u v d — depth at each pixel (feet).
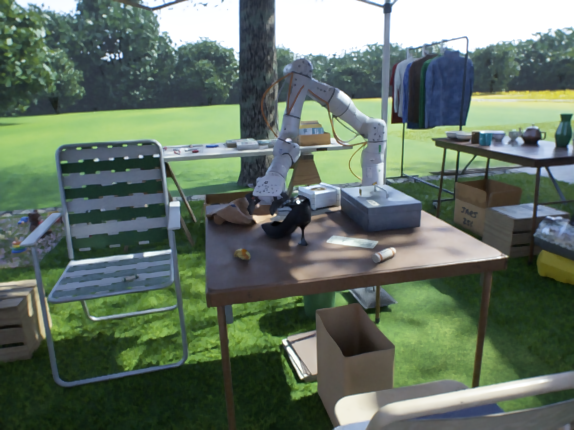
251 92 23.930
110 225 6.861
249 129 24.693
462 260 3.764
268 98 24.216
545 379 1.893
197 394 5.475
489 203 10.352
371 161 5.783
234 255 4.033
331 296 7.048
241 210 5.270
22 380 5.951
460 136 10.698
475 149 9.910
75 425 5.053
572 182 16.023
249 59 23.431
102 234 6.846
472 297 7.631
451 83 12.995
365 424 3.048
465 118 13.325
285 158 4.900
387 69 7.302
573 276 7.841
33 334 6.596
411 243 4.211
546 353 6.002
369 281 3.622
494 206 10.427
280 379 5.696
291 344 6.316
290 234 4.630
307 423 4.948
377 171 5.823
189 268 9.528
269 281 3.502
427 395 3.315
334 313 5.187
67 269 6.415
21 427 5.030
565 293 7.715
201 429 4.891
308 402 5.249
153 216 7.022
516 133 10.566
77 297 5.501
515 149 9.149
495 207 9.984
